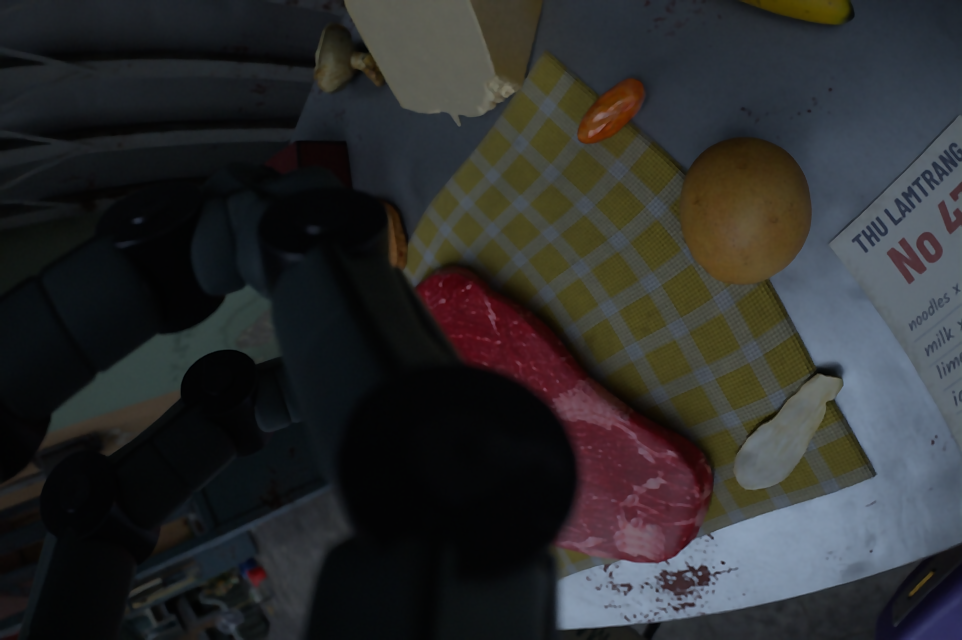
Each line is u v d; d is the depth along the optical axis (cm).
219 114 48.6
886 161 12.3
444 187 29.1
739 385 19.3
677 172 18.8
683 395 21.6
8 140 29.4
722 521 21.3
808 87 13.6
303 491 123.1
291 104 54.7
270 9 39.4
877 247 13.5
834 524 16.9
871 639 68.9
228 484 111.2
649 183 19.9
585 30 19.5
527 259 26.2
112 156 42.3
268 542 456.1
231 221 5.1
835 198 14.3
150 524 6.1
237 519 107.6
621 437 22.7
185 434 6.6
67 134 34.4
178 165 51.2
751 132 16.0
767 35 13.9
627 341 23.1
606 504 24.4
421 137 29.5
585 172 22.1
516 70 21.8
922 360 12.9
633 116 19.0
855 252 14.2
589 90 20.4
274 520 394.2
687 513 21.0
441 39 20.8
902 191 12.1
